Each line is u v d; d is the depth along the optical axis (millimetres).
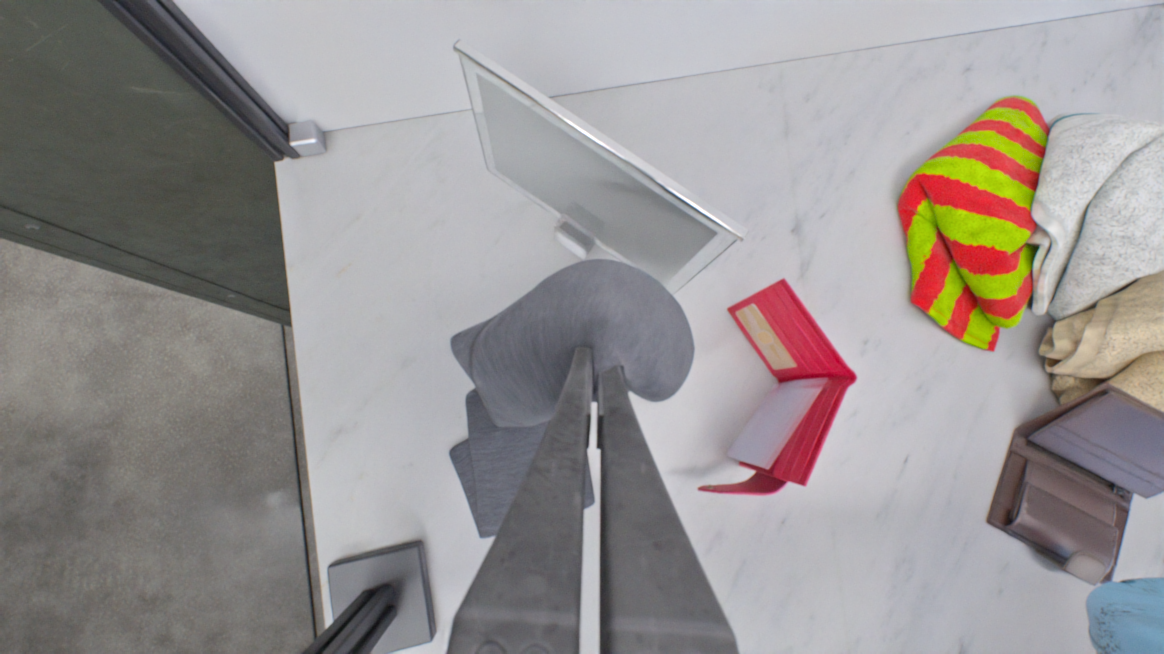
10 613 1020
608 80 368
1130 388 309
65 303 1148
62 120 349
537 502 84
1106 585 214
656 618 67
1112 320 309
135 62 314
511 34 303
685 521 319
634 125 373
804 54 388
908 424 341
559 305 151
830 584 317
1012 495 331
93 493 1073
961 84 398
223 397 1128
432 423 322
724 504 323
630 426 102
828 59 395
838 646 310
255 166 450
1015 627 318
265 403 1131
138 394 1119
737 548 318
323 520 307
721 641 64
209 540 1069
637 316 146
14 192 414
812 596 315
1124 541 333
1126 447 312
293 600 1055
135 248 553
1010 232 308
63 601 1030
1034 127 355
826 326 351
